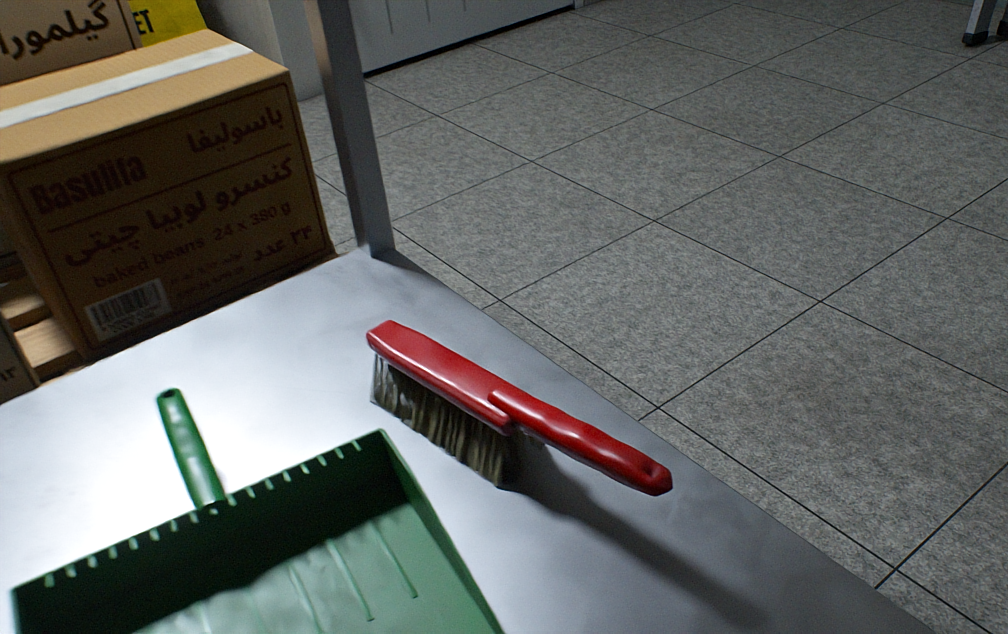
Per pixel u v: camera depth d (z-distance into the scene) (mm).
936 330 1057
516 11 2079
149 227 897
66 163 821
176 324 1197
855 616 508
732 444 930
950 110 1548
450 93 1802
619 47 1943
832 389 987
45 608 531
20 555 596
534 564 556
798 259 1204
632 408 988
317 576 558
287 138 956
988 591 762
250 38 1859
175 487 637
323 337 773
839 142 1481
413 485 566
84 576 534
